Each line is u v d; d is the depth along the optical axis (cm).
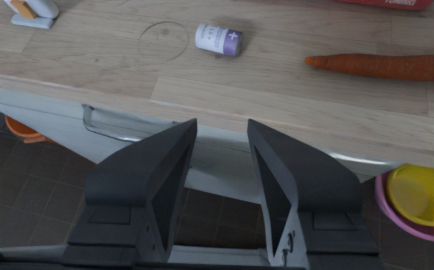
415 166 92.5
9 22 32.7
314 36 27.5
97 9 32.2
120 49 29.3
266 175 11.8
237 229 97.9
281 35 27.9
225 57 27.5
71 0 33.3
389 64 23.0
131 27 30.4
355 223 7.0
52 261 6.6
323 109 24.1
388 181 89.8
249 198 86.4
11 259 6.7
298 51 26.9
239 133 36.0
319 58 24.5
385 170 35.7
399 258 89.4
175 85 26.7
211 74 26.8
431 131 22.4
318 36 27.5
